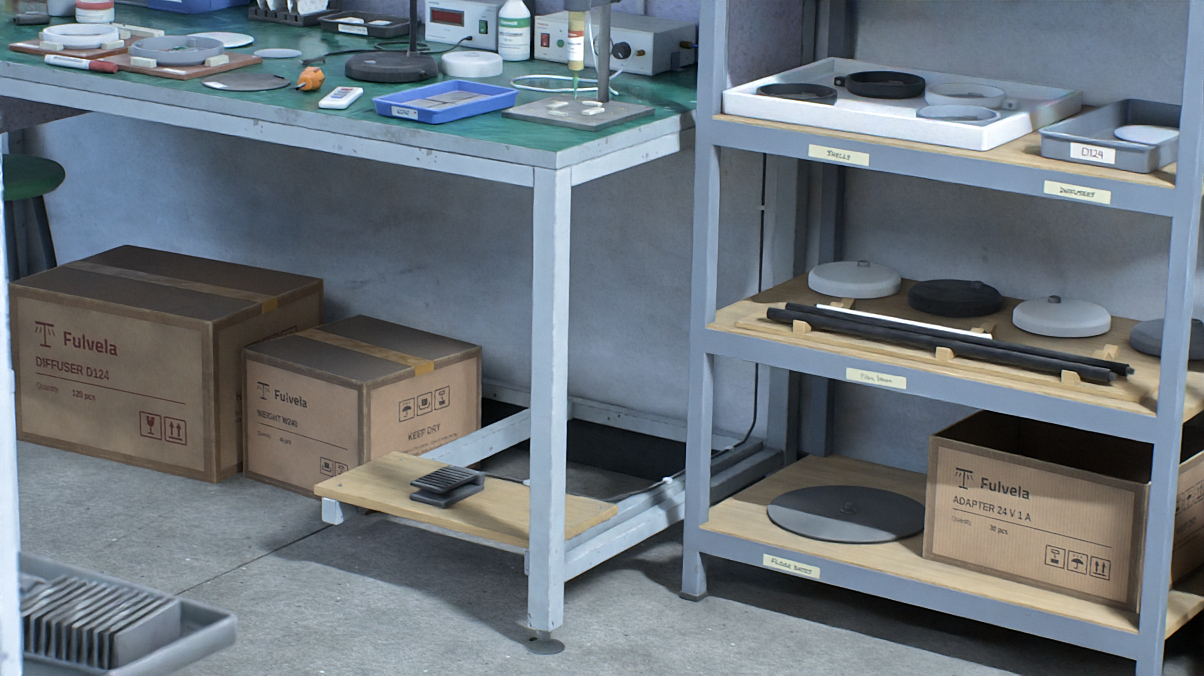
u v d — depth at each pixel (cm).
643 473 499.1
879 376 415.1
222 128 433.9
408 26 486.1
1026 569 416.8
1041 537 414.1
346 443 477.2
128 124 550.8
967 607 415.9
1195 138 379.0
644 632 430.8
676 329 489.5
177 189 547.6
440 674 413.7
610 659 420.4
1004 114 420.3
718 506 448.3
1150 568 397.6
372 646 423.4
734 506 448.4
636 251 490.4
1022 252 448.7
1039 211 445.4
